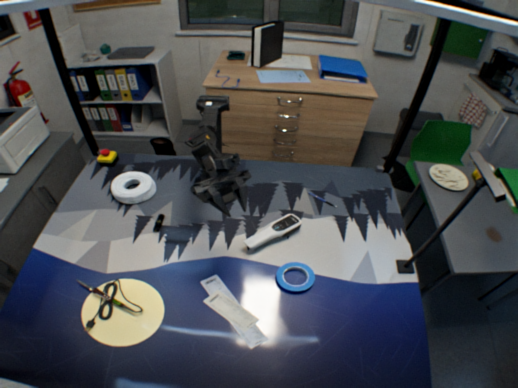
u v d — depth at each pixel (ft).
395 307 3.023
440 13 0.894
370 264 3.425
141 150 8.537
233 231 3.742
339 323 2.911
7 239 3.826
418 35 6.198
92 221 3.783
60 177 5.070
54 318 2.803
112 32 6.994
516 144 6.560
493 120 6.155
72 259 3.358
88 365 2.477
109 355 2.581
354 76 6.278
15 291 2.977
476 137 6.915
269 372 2.545
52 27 2.982
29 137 4.533
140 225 3.766
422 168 4.664
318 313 2.995
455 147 5.908
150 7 6.425
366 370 2.532
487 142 6.681
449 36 5.864
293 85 5.858
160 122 9.103
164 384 2.416
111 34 7.043
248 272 3.339
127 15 6.595
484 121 6.531
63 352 2.542
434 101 7.953
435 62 3.025
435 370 4.332
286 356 2.664
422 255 6.169
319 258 3.484
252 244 3.394
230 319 2.934
